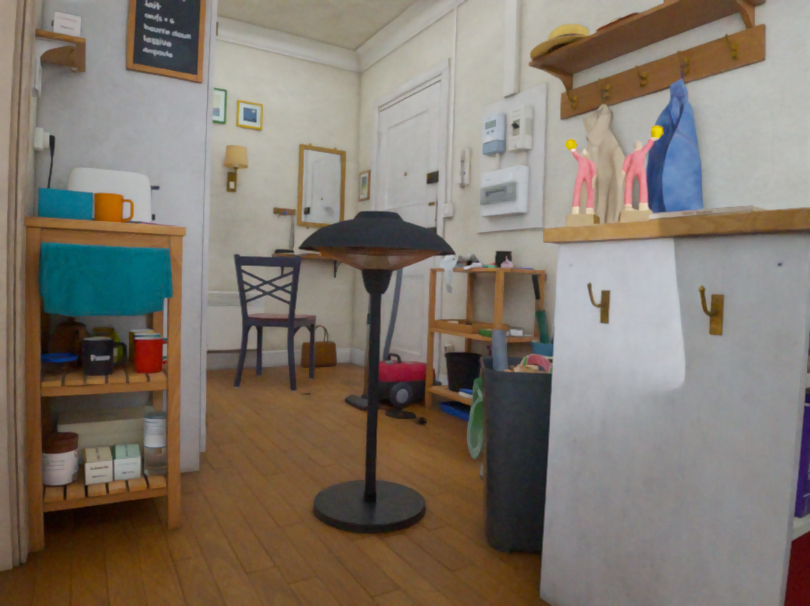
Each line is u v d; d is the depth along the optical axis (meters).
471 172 3.259
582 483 1.124
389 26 3.928
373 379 1.663
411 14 3.701
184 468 1.924
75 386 1.353
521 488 1.406
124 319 1.800
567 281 1.167
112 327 1.716
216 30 1.900
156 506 1.630
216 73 3.970
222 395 3.207
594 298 1.104
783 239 0.795
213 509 1.632
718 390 0.880
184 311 1.900
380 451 2.268
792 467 0.778
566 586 1.154
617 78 2.332
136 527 1.484
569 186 2.597
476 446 2.330
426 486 1.892
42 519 1.319
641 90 2.229
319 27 4.007
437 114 3.577
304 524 1.560
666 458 0.959
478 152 3.202
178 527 1.493
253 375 3.898
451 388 2.983
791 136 1.748
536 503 1.406
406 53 3.929
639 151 1.074
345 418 2.788
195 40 1.854
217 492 1.764
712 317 0.888
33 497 1.306
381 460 2.154
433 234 1.559
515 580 1.293
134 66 1.756
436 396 3.405
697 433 0.910
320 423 2.674
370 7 3.683
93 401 1.762
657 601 0.965
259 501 1.712
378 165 4.285
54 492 1.357
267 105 4.182
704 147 2.015
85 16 1.686
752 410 0.831
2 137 1.176
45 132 1.650
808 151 1.704
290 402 3.101
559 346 1.185
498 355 1.601
